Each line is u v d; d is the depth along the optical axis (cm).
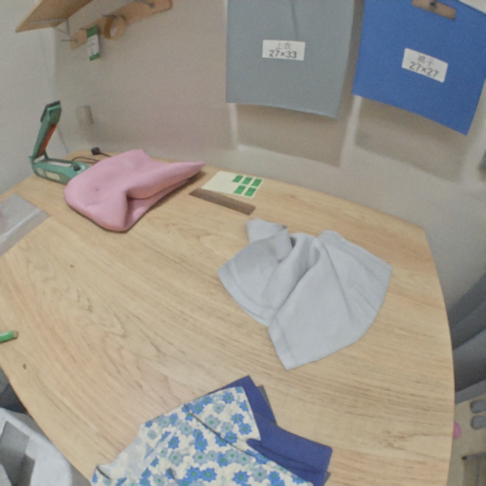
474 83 19.8
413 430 16.2
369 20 23.2
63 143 94.0
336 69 32.8
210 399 20.2
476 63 17.2
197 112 56.3
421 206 44.7
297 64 35.3
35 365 20.9
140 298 31.3
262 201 51.6
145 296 31.7
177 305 30.9
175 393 21.7
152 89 56.0
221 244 40.5
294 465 14.7
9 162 68.7
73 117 78.2
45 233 42.1
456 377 41.6
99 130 77.0
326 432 18.2
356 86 33.2
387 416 18.4
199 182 58.2
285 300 29.9
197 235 42.2
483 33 12.4
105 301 30.4
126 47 47.9
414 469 12.4
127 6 36.1
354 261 36.0
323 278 29.6
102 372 22.4
